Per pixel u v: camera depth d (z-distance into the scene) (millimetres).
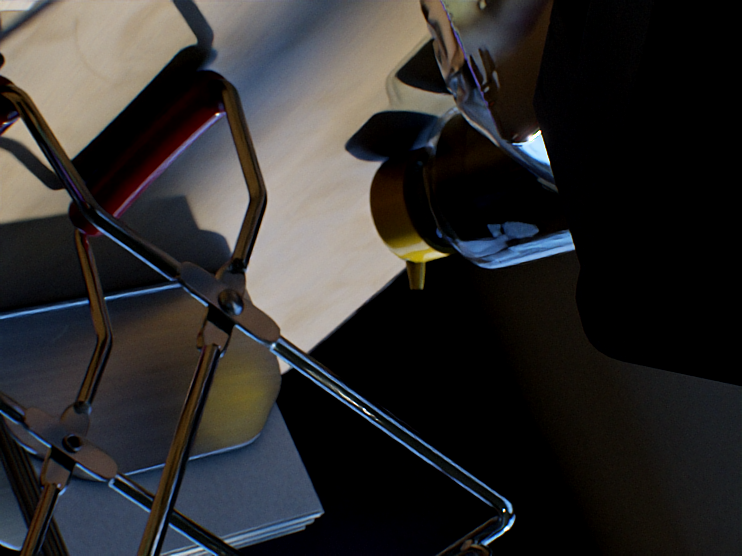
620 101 138
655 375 1465
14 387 664
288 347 516
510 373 1576
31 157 572
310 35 578
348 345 1570
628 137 137
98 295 596
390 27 597
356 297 840
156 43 539
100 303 595
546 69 159
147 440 682
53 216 619
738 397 1410
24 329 677
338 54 599
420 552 1559
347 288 823
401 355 1539
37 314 683
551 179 435
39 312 683
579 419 1528
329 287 811
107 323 593
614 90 140
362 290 835
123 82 553
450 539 1536
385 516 1575
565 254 1515
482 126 432
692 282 145
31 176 584
